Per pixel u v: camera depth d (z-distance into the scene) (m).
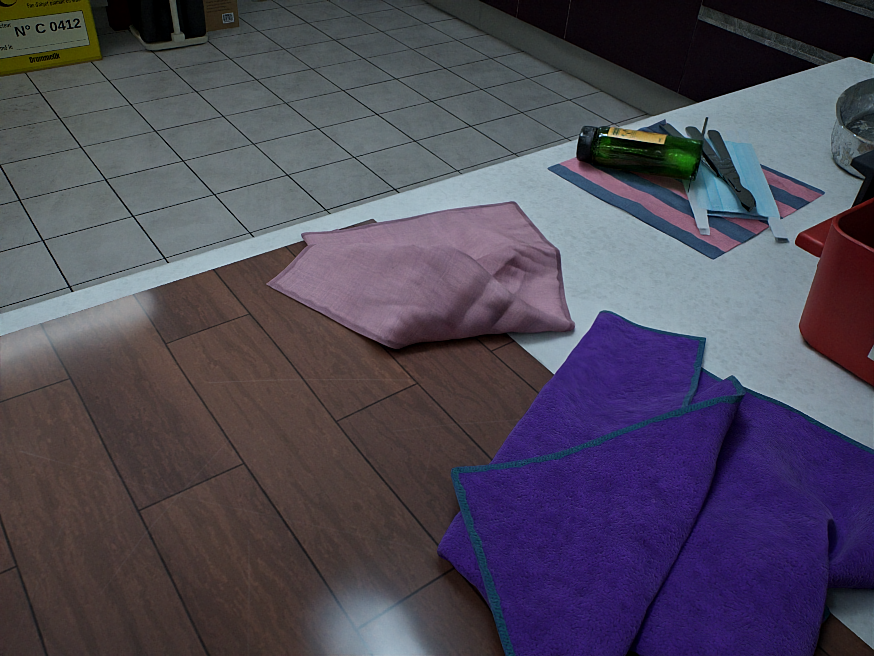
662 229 0.589
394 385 0.439
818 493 0.395
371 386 0.437
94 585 0.333
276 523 0.363
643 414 0.418
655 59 2.794
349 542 0.357
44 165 2.396
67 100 2.761
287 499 0.373
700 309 0.515
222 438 0.401
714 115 0.763
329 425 0.412
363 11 3.702
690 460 0.368
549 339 0.482
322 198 2.339
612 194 0.626
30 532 0.351
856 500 0.384
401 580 0.343
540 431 0.399
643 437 0.380
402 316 0.451
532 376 0.451
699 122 0.748
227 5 3.359
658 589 0.327
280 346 0.459
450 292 0.458
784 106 0.791
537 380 0.449
